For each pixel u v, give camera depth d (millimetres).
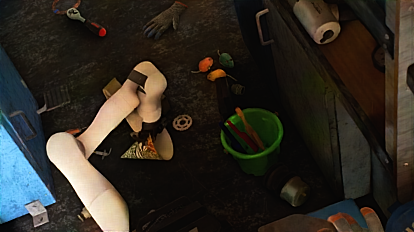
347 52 1459
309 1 1498
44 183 2056
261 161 1929
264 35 1965
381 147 1248
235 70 2329
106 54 2573
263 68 2204
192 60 2421
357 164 1757
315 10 1474
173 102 2310
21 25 2846
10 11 2934
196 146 2154
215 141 2146
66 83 2526
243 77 2297
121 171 2171
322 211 1220
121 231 1615
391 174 1253
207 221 1818
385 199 1755
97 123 1809
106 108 1791
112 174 2173
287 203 1928
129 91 1790
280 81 1996
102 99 2416
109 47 2596
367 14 1052
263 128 2039
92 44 2636
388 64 1051
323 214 1215
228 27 2484
